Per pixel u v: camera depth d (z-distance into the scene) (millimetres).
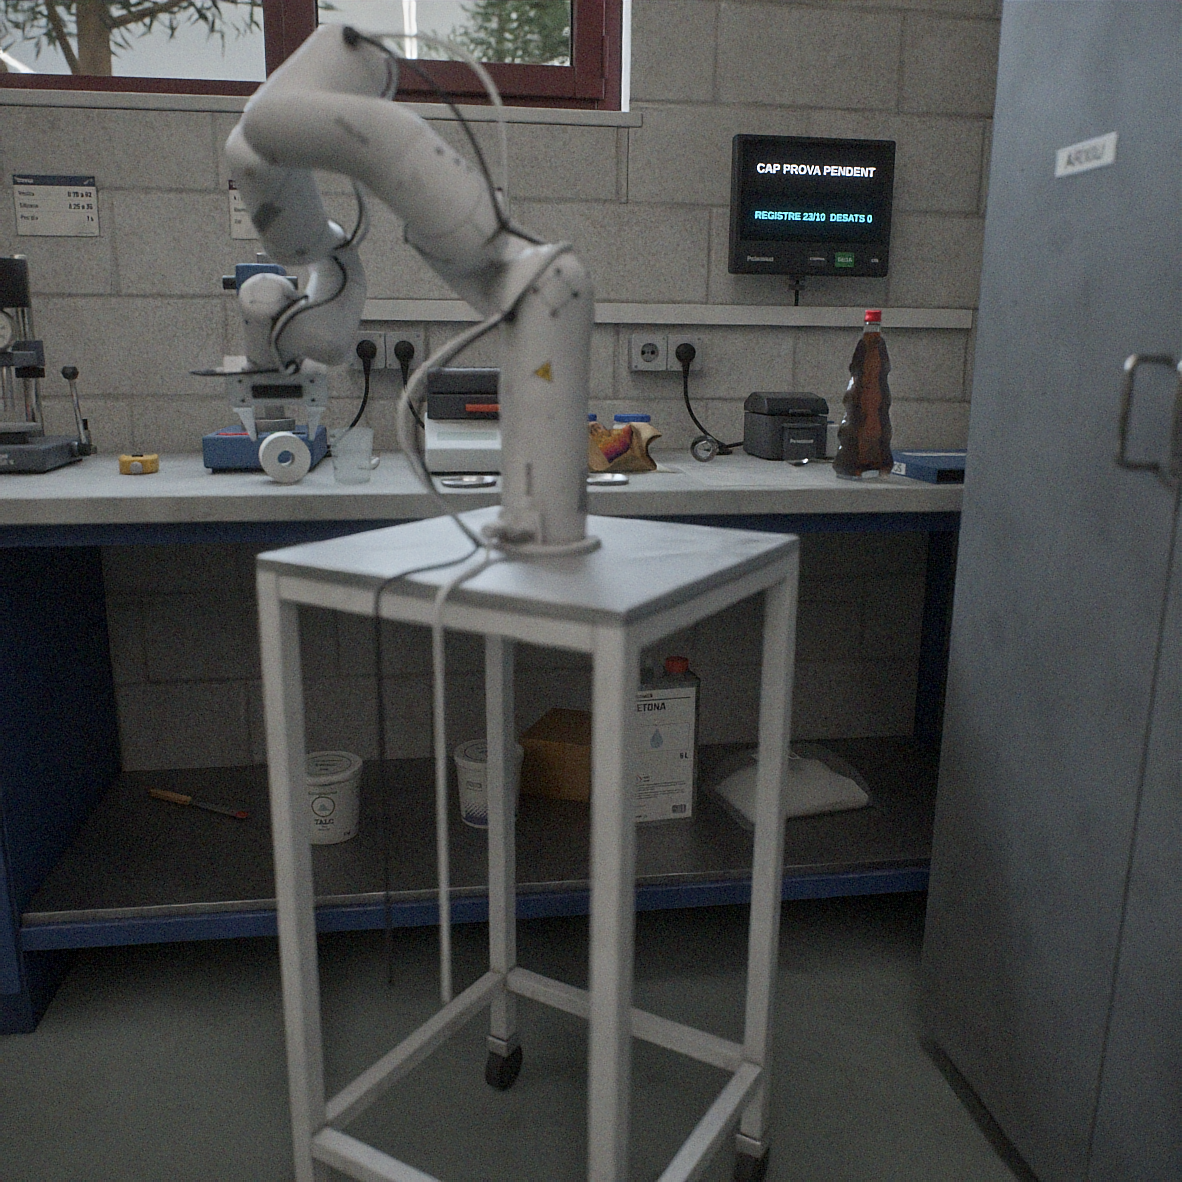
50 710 1861
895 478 1810
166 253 2117
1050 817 1334
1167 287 1099
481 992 1550
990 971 1488
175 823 2029
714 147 2229
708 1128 1281
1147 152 1122
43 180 2053
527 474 1129
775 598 1264
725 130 2225
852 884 1896
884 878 1903
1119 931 1204
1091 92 1213
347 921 1767
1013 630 1410
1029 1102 1394
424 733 2415
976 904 1523
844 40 2220
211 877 1825
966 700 1539
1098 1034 1244
